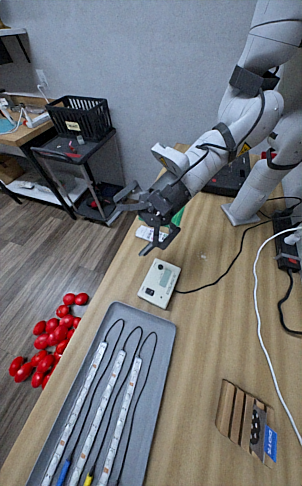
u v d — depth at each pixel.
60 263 1.468
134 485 0.265
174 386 0.338
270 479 0.270
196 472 0.275
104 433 0.299
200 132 1.128
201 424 0.306
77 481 0.264
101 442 0.293
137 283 0.468
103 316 0.418
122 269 0.494
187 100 1.005
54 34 0.958
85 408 0.319
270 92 0.219
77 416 0.309
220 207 0.644
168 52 0.863
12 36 1.035
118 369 0.351
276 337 0.386
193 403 0.323
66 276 1.394
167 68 0.916
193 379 0.344
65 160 1.020
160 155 0.238
